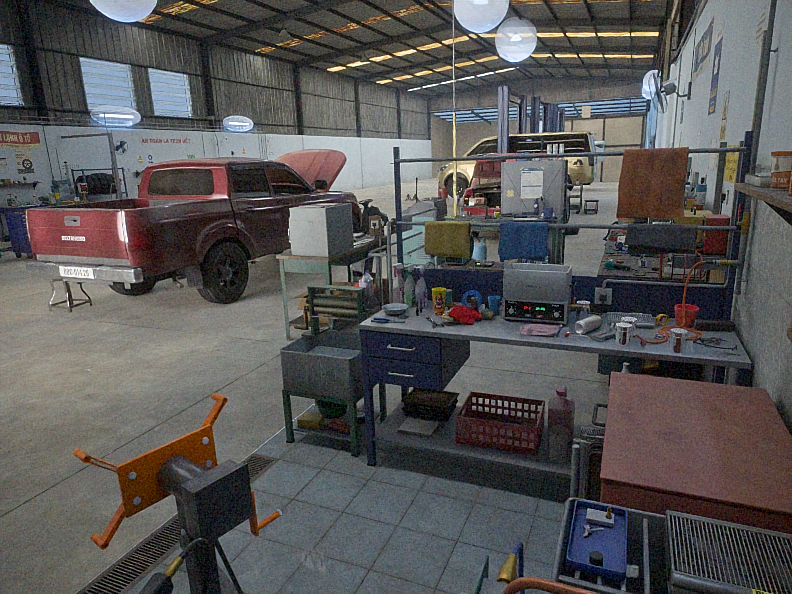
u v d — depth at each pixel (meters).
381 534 2.517
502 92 15.742
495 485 2.857
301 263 5.004
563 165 7.280
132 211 5.395
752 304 2.286
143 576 2.313
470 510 2.665
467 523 2.570
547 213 6.790
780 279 1.900
